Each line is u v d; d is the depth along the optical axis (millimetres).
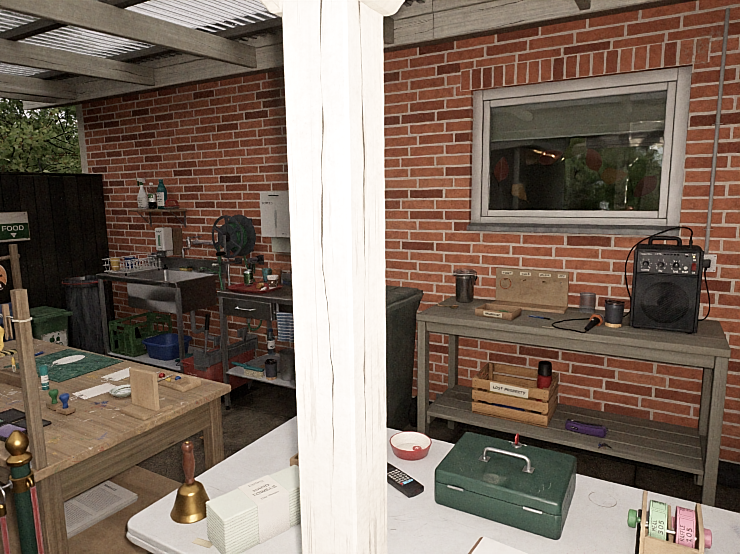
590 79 2717
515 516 1169
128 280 4029
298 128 642
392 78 3232
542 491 1161
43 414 1792
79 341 4422
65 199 4560
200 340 4480
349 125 609
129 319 4479
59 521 1510
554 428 2633
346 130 609
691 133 2491
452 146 3100
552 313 2738
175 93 4206
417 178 3245
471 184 3116
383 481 752
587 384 2900
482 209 3118
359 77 622
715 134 2429
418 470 1433
